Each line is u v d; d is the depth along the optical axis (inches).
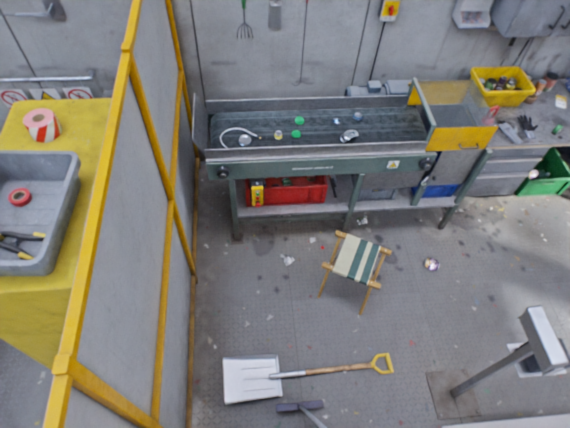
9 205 51.23
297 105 115.44
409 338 118.63
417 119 115.86
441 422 106.51
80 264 41.42
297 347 115.84
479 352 117.18
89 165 55.58
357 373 112.53
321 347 116.12
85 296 40.16
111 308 50.80
